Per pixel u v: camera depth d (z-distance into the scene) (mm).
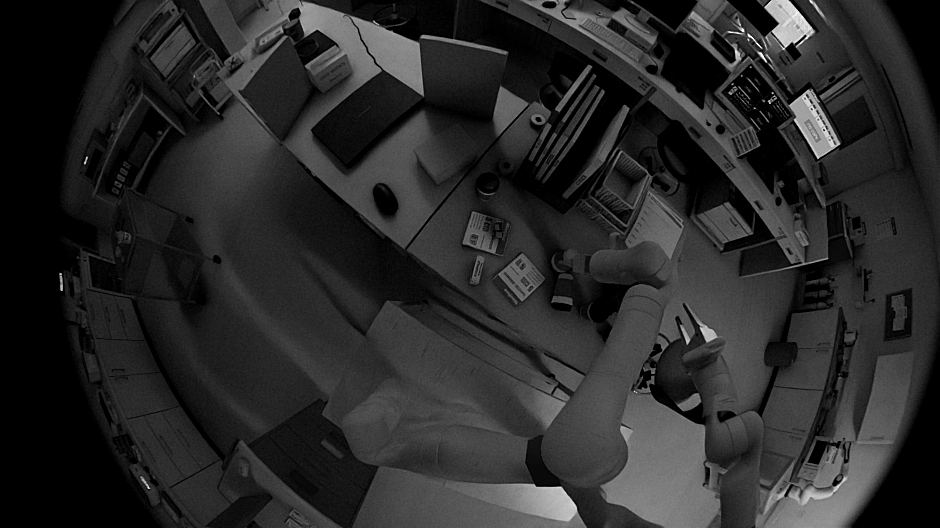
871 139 1058
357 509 665
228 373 1187
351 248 1611
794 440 1106
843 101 1237
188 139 1448
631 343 313
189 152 1434
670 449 1624
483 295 808
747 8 1033
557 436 244
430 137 901
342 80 900
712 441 257
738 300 2073
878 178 1202
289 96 731
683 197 2185
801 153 1334
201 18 927
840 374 1111
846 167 1775
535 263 857
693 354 389
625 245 597
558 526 1337
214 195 1447
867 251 1337
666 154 1539
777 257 1727
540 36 2080
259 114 626
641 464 1562
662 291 402
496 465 284
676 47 1357
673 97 1362
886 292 830
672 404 1021
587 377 300
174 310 1129
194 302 1129
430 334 744
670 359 1191
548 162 727
